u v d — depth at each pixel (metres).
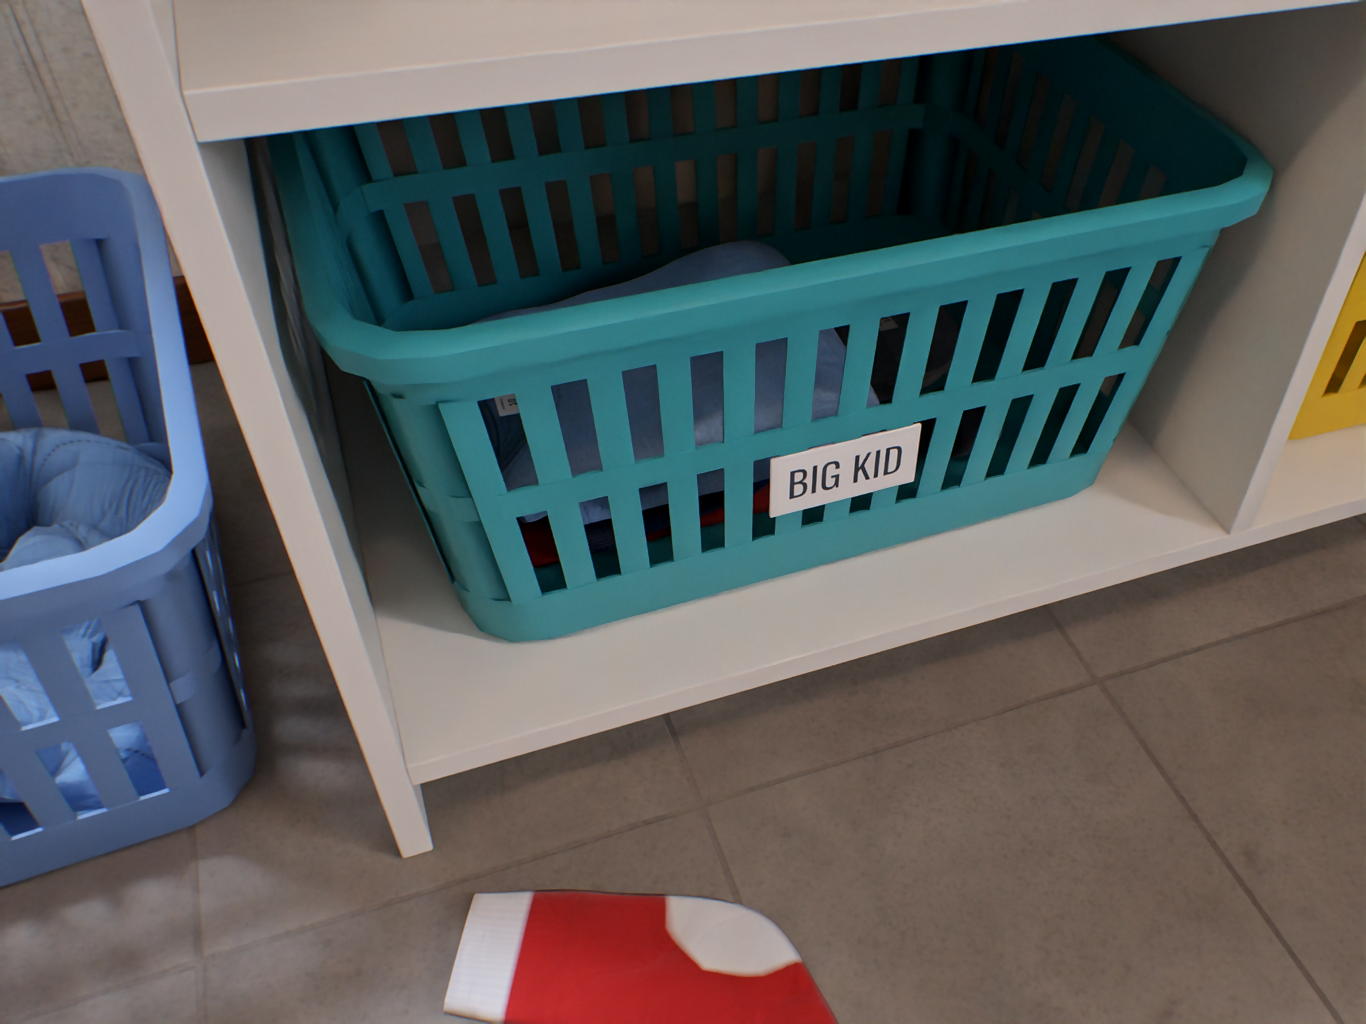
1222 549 0.884
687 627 0.783
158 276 0.730
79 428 0.908
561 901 0.733
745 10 0.496
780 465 0.722
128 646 0.622
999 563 0.841
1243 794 0.825
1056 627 0.924
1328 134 0.700
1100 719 0.864
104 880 0.732
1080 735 0.853
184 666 0.662
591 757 0.815
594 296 0.901
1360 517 1.033
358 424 0.905
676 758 0.819
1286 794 0.827
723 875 0.759
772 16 0.493
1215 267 0.819
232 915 0.721
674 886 0.752
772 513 0.748
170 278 0.736
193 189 0.438
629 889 0.748
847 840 0.782
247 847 0.753
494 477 0.638
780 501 0.743
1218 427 0.857
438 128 1.021
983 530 0.863
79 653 0.799
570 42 0.464
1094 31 0.546
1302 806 0.821
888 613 0.802
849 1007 0.704
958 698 0.870
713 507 0.823
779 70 0.499
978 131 0.989
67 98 0.917
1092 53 0.844
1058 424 0.947
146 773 0.749
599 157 0.932
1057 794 0.816
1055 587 0.832
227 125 0.430
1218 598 0.955
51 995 0.681
